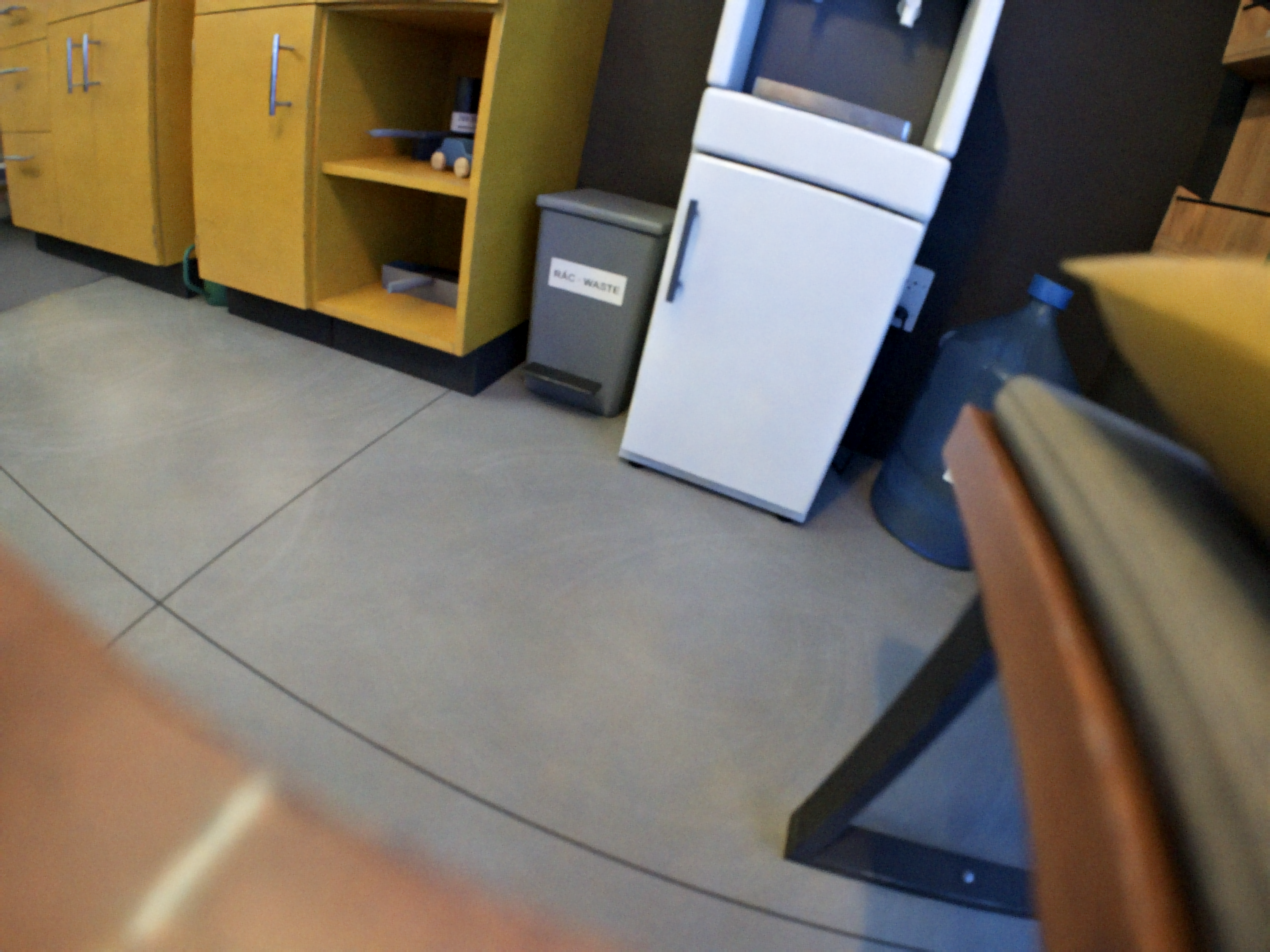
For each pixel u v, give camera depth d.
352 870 0.075
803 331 0.754
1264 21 0.461
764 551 0.859
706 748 0.567
